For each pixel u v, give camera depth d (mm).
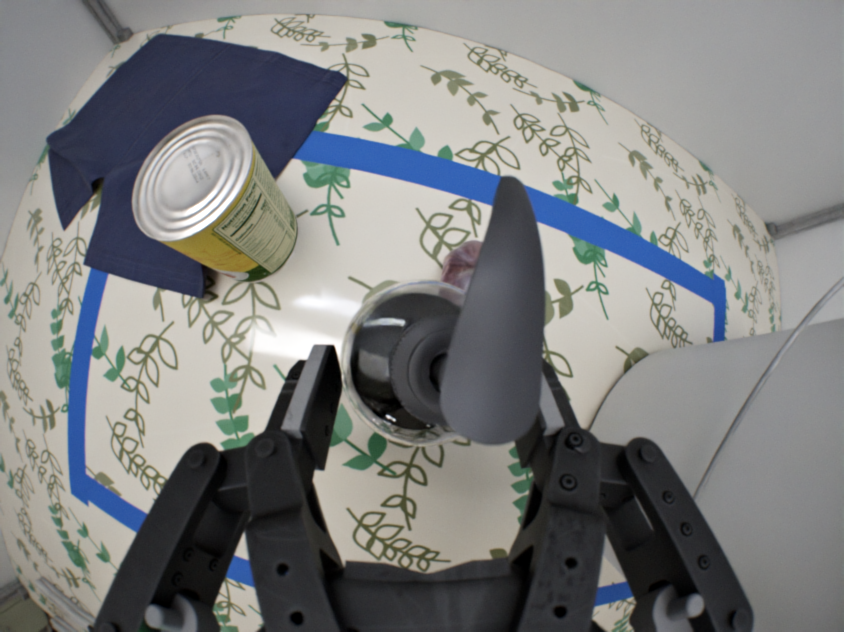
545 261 246
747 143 227
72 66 156
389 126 241
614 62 232
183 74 216
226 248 144
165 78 213
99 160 188
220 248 140
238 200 123
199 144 120
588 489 54
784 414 74
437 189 239
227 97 221
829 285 215
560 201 255
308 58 239
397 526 209
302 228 222
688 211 287
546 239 249
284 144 224
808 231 255
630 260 261
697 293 275
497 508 220
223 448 197
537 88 271
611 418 208
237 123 123
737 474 85
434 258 233
